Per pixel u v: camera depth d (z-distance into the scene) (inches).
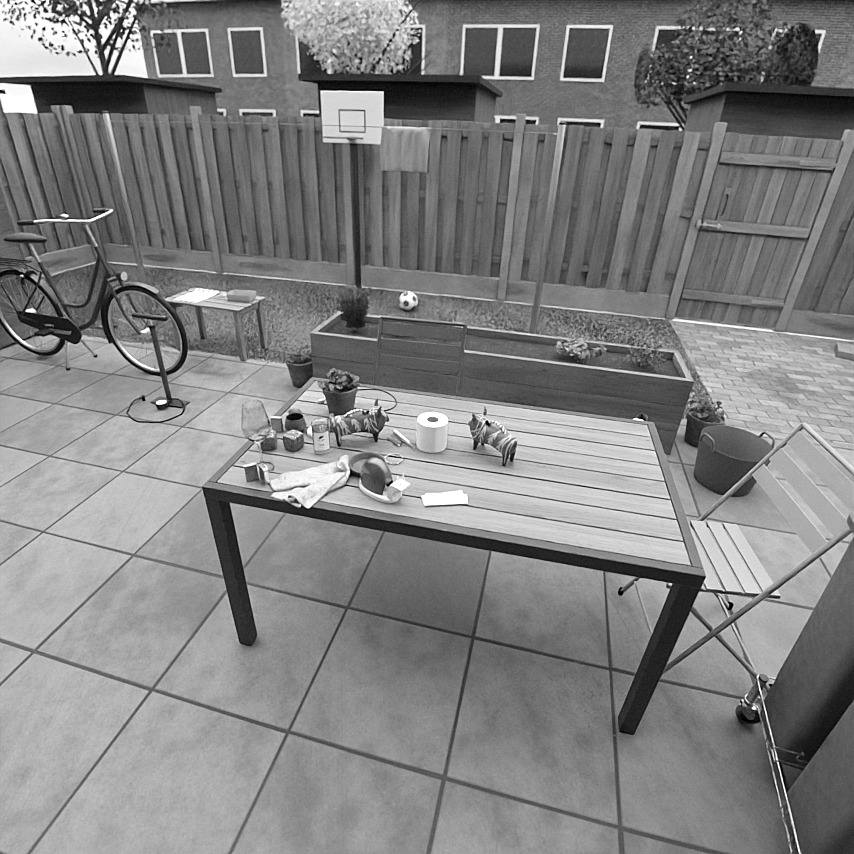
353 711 64.75
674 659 66.08
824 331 201.74
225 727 62.34
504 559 89.33
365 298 129.87
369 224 228.24
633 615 79.50
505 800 56.40
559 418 75.56
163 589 80.78
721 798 56.97
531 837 53.34
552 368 117.96
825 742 47.22
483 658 72.19
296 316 200.12
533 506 57.34
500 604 80.63
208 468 109.95
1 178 216.96
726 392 153.06
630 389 115.70
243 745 60.57
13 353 160.55
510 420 74.49
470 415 75.39
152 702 64.64
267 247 244.34
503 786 57.65
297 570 85.42
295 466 62.54
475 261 224.51
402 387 130.40
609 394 117.52
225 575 65.53
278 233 239.54
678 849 52.60
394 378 129.72
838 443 128.51
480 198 210.84
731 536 69.66
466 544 53.62
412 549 90.77
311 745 60.88
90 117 234.60
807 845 46.63
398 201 219.02
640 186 193.83
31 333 155.75
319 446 64.44
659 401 115.34
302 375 142.89
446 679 69.10
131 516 95.51
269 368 156.66
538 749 61.39
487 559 89.29
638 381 114.35
